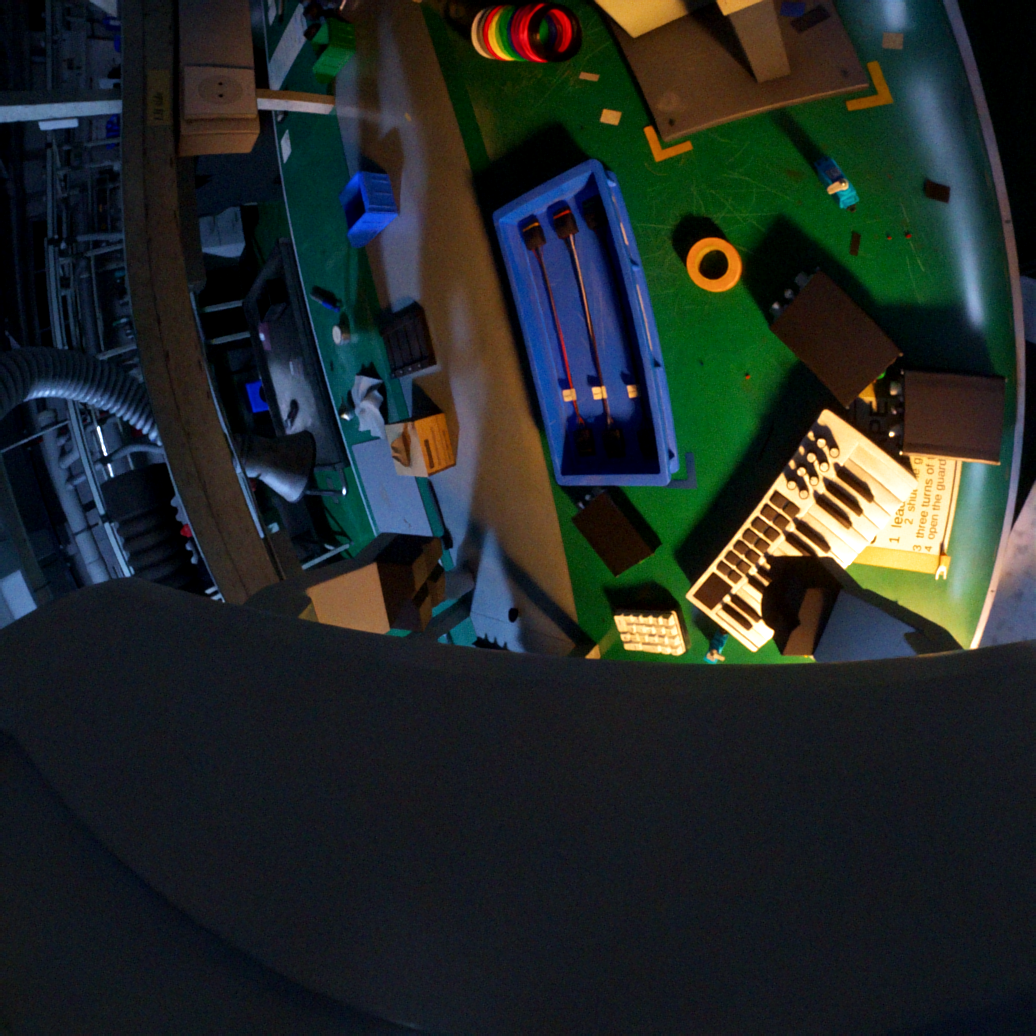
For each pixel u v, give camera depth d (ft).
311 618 0.215
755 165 0.927
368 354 2.971
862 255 0.841
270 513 12.950
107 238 6.297
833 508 1.187
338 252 2.733
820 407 1.174
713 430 1.509
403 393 2.854
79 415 6.456
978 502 0.817
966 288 0.620
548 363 1.858
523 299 1.714
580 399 1.863
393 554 0.279
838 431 1.085
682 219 1.213
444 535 3.161
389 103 1.758
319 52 1.711
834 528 1.209
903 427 0.905
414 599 0.281
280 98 1.730
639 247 1.380
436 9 1.185
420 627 0.287
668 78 0.886
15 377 0.922
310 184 2.637
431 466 2.610
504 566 2.831
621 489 1.938
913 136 0.498
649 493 1.838
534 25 0.848
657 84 0.926
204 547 0.976
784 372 1.221
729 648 1.820
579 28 0.908
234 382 16.385
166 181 0.705
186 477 0.929
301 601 0.216
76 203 9.502
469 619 3.473
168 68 0.538
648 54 0.860
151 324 0.796
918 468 0.970
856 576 1.265
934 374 0.760
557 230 1.507
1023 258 0.794
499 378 2.188
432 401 2.663
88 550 8.326
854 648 0.197
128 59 0.434
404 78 1.591
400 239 2.239
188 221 1.604
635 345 1.565
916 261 0.712
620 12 0.695
